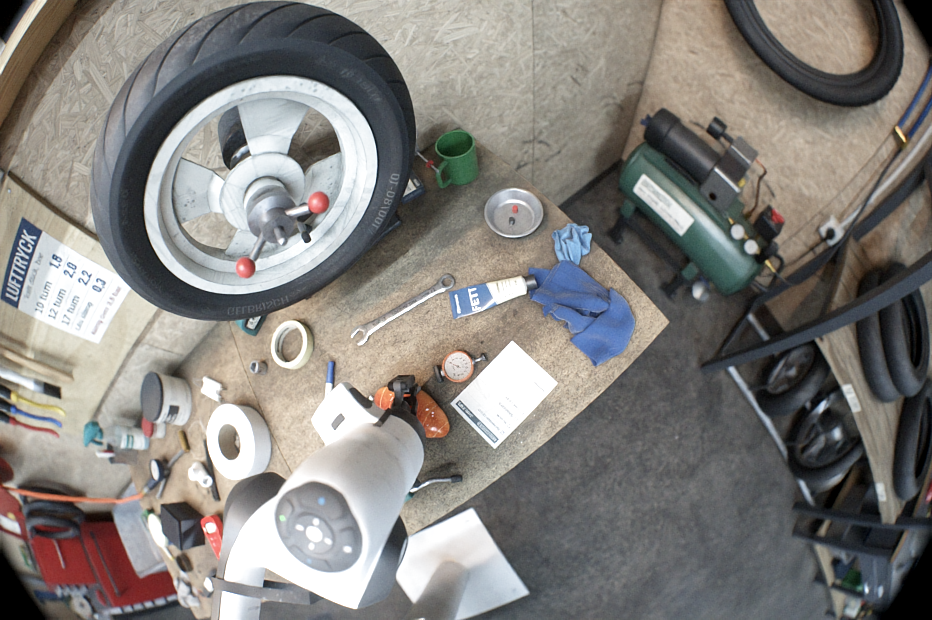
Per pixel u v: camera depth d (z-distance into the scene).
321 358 0.590
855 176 0.436
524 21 0.570
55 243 0.220
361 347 0.585
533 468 1.228
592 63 0.814
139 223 0.199
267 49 0.177
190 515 0.468
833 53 0.273
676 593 0.862
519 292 0.549
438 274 0.610
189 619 0.966
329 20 0.202
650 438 1.179
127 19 0.138
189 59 0.139
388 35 0.448
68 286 0.277
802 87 0.381
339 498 0.174
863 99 0.214
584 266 0.571
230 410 0.525
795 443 0.801
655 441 1.170
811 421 0.842
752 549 0.829
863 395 0.381
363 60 0.244
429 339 0.571
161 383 0.530
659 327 0.511
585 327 0.508
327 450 0.222
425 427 0.477
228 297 0.352
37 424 0.251
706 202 0.922
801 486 0.783
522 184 0.650
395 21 0.431
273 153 0.282
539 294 0.549
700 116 0.948
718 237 0.926
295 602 0.173
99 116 0.200
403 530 0.241
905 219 0.268
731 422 1.111
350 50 0.227
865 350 0.387
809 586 0.517
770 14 0.389
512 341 0.546
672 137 0.893
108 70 0.167
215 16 0.140
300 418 0.555
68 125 0.157
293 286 0.423
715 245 0.941
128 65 0.191
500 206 0.624
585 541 1.073
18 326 0.174
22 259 0.158
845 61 0.247
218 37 0.145
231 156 0.338
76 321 0.320
